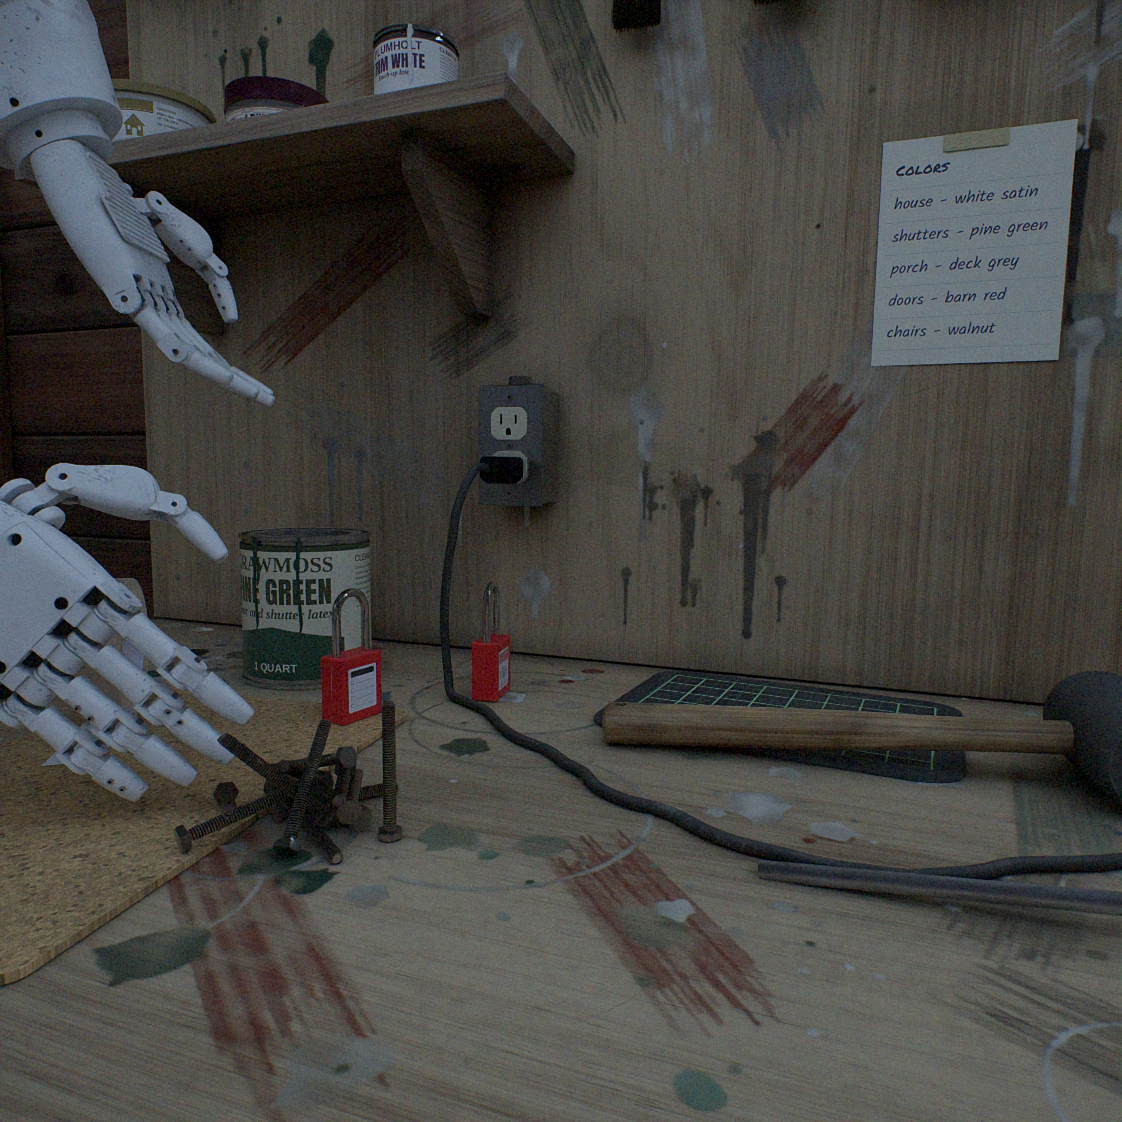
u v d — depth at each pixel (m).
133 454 1.048
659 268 0.682
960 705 0.614
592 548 0.729
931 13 0.593
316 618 0.631
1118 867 0.355
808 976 0.279
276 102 0.673
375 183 0.728
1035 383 0.594
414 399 0.778
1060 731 0.443
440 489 0.778
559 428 0.729
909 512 0.633
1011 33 0.577
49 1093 0.222
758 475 0.670
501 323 0.738
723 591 0.691
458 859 0.360
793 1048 0.244
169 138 0.665
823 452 0.651
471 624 0.781
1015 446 0.602
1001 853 0.372
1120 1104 0.223
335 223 0.789
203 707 0.570
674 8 0.657
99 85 0.451
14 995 0.263
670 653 0.713
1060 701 0.469
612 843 0.377
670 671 0.696
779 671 0.681
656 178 0.676
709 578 0.694
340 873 0.346
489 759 0.486
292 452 0.835
